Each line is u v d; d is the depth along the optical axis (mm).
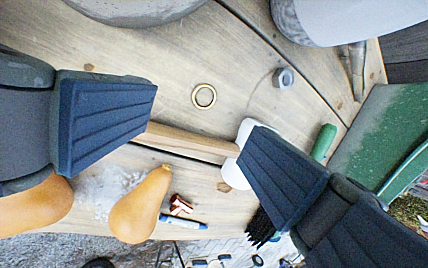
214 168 253
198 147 180
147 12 91
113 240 1246
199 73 181
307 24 133
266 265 3286
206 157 238
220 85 197
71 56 124
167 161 216
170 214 263
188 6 107
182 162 226
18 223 112
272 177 50
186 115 198
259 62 202
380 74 334
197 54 170
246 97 218
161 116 187
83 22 117
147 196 182
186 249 1697
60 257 1115
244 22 178
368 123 327
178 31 152
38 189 121
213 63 181
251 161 63
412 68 357
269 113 246
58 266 1140
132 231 165
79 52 125
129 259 1440
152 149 204
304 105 268
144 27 134
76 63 128
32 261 1032
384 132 292
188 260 1838
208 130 219
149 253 1501
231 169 213
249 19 171
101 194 198
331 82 272
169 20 131
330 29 122
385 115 299
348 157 349
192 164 234
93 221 211
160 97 177
